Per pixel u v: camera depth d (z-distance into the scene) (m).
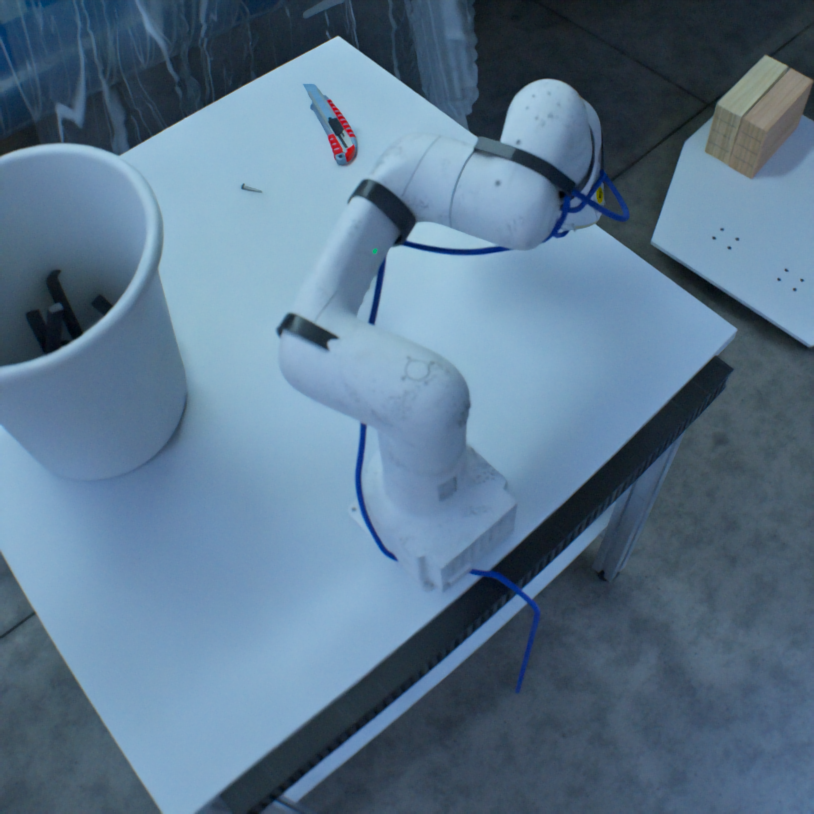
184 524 0.867
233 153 1.261
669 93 2.764
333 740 0.726
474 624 0.844
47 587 0.794
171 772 0.683
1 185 0.851
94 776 1.320
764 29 3.050
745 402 2.002
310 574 0.844
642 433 0.989
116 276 0.974
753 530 1.775
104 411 0.792
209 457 0.927
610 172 2.505
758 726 1.471
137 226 0.879
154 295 0.819
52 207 0.899
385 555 0.847
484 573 0.851
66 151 0.858
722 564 1.719
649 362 1.054
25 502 0.858
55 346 0.913
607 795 1.376
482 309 1.097
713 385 1.038
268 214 1.184
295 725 0.730
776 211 2.324
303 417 0.974
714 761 1.423
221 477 0.912
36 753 1.335
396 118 1.331
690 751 1.438
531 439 0.975
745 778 1.398
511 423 0.988
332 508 0.899
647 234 2.351
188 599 0.809
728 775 1.403
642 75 2.819
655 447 0.977
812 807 1.357
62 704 1.400
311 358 0.711
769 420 1.969
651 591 1.675
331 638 0.798
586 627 1.617
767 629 1.616
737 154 2.386
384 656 0.789
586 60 2.855
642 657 1.575
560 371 1.040
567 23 2.992
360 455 0.817
